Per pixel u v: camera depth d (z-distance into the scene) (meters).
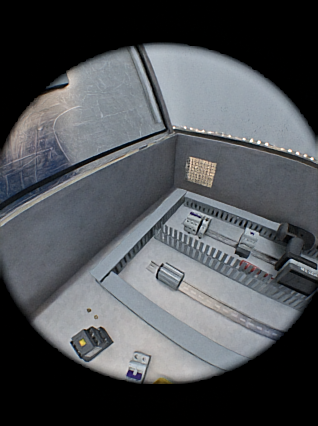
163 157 0.680
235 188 0.685
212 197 0.785
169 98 0.686
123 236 0.610
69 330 0.341
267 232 0.547
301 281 0.327
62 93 0.341
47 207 0.335
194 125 0.692
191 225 0.559
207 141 0.611
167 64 0.589
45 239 0.358
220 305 0.394
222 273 0.459
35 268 0.356
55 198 0.323
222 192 0.735
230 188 0.699
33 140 0.310
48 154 0.341
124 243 0.483
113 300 0.407
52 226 0.363
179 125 0.739
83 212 0.432
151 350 0.319
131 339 0.336
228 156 0.621
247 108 0.530
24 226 0.302
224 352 0.268
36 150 0.319
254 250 0.524
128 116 0.515
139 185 0.610
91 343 0.263
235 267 0.466
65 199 0.369
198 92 0.593
